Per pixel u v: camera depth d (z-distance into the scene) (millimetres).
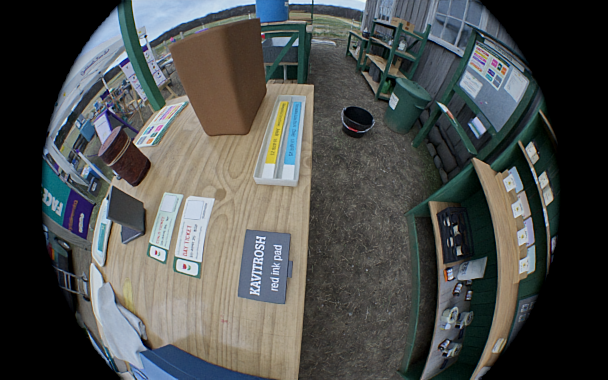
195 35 123
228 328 161
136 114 2106
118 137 168
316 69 2528
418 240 1095
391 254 1051
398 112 1477
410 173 1419
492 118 461
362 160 1457
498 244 277
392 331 749
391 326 772
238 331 161
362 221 1177
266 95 417
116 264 165
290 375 125
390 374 515
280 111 364
